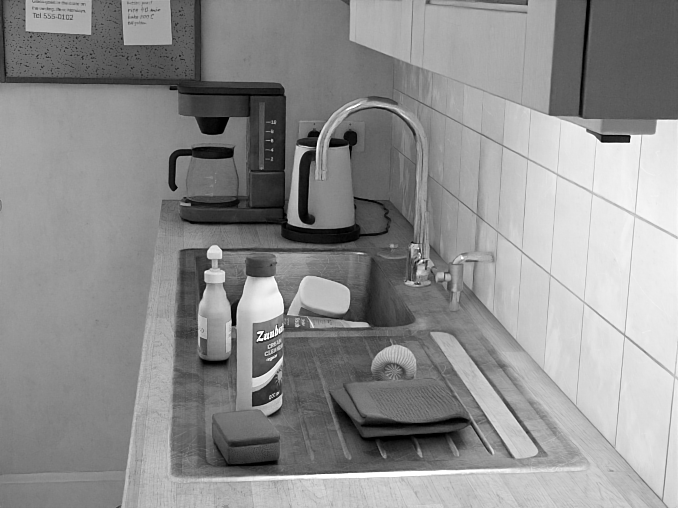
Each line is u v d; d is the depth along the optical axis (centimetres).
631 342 137.6
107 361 307.6
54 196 295.6
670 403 126.5
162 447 140.4
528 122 179.3
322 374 168.5
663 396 128.4
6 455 310.1
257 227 268.2
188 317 194.1
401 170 288.2
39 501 312.4
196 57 290.0
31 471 312.1
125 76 289.7
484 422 152.2
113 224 299.3
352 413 149.0
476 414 155.0
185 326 189.0
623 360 140.2
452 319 196.9
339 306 208.7
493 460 138.4
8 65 285.4
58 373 306.7
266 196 269.8
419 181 214.1
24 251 297.9
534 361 176.5
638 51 71.7
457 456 141.0
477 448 143.6
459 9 95.9
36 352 304.6
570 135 159.4
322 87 298.0
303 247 249.0
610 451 142.7
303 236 252.5
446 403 150.3
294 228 255.2
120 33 287.1
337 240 252.8
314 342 184.4
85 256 300.3
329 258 244.6
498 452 142.5
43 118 290.7
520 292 184.1
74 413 309.8
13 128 290.3
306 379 167.0
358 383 158.7
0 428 308.1
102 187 296.7
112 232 299.7
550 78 71.7
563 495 129.9
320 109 299.3
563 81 71.7
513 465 136.8
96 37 286.5
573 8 70.7
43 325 303.1
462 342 184.3
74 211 297.2
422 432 146.6
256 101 264.3
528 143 179.3
